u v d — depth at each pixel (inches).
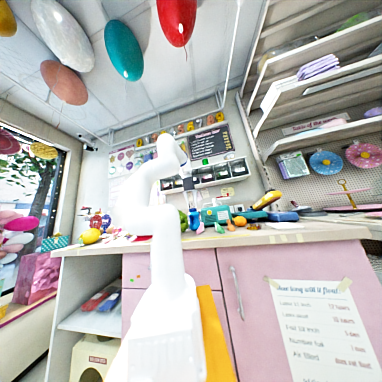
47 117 46.73
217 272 13.46
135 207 10.55
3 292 34.22
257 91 31.96
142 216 8.98
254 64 32.35
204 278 13.68
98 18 25.87
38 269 30.30
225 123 41.72
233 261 13.28
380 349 9.24
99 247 17.88
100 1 23.84
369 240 24.33
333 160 27.09
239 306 11.28
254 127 36.60
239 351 11.45
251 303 12.02
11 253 34.16
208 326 7.69
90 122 51.64
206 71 38.62
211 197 37.98
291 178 30.71
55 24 21.60
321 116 32.10
